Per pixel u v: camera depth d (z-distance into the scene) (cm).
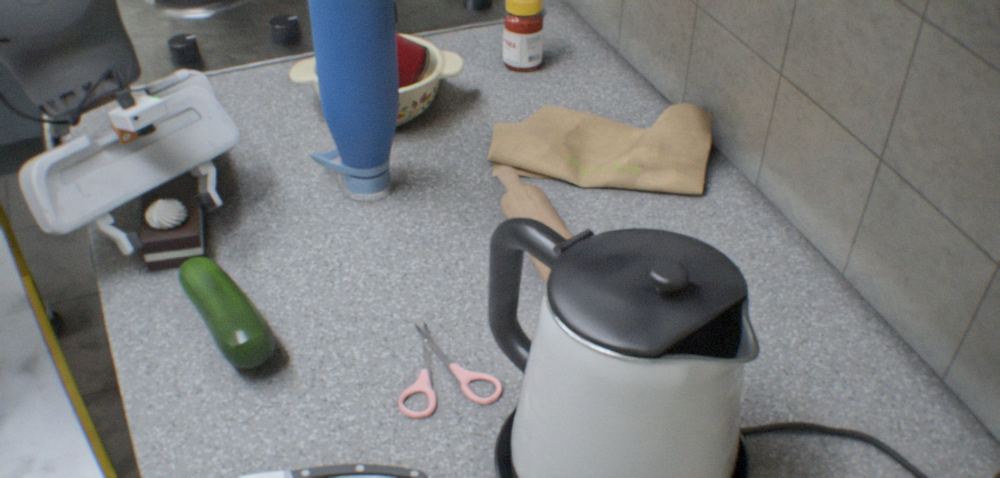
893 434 82.0
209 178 96.1
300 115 115.4
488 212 102.8
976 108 73.8
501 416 83.2
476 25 130.8
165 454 79.3
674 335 61.1
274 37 125.7
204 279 88.9
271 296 93.2
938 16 74.6
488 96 118.8
